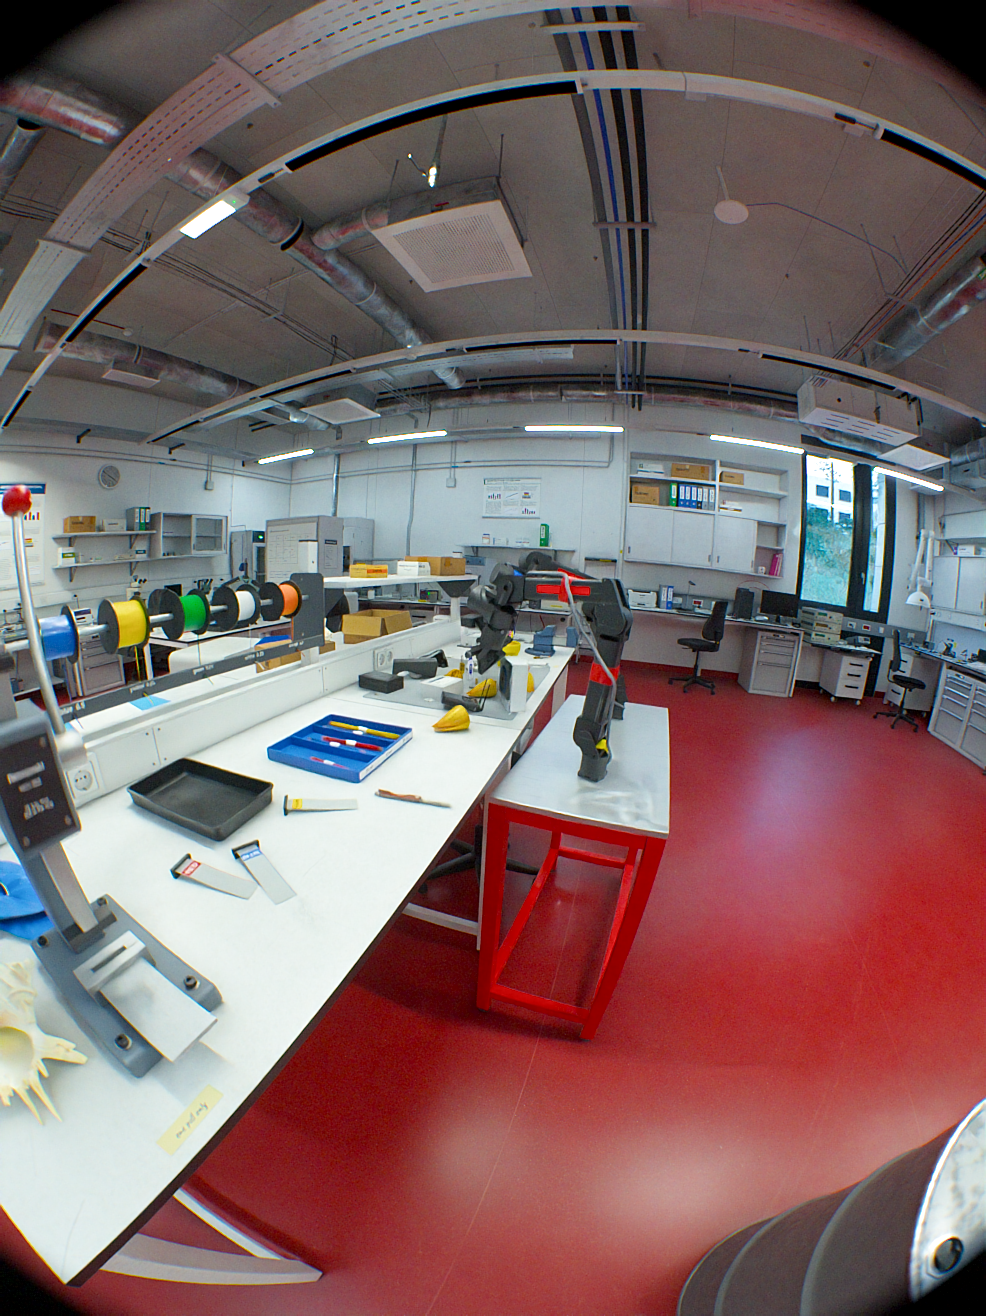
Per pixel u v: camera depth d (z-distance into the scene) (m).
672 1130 0.596
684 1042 0.879
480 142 1.091
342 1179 0.464
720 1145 0.512
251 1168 0.424
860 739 3.209
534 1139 0.624
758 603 5.087
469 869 1.765
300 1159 0.492
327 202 1.494
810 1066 0.660
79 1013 0.182
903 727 3.484
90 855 0.416
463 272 1.755
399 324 2.900
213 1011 0.267
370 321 3.181
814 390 2.537
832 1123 0.440
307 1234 0.287
